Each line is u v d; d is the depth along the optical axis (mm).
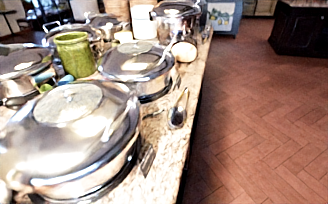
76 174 373
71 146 389
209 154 1696
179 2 1264
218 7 4346
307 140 1796
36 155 375
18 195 483
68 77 932
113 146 419
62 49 938
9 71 784
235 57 3614
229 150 1727
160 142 620
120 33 1417
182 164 556
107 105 485
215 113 2190
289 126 1965
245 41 4427
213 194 1388
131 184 498
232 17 4361
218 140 1834
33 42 4967
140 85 776
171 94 868
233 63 3378
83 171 378
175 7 1222
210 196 1376
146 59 764
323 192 1373
